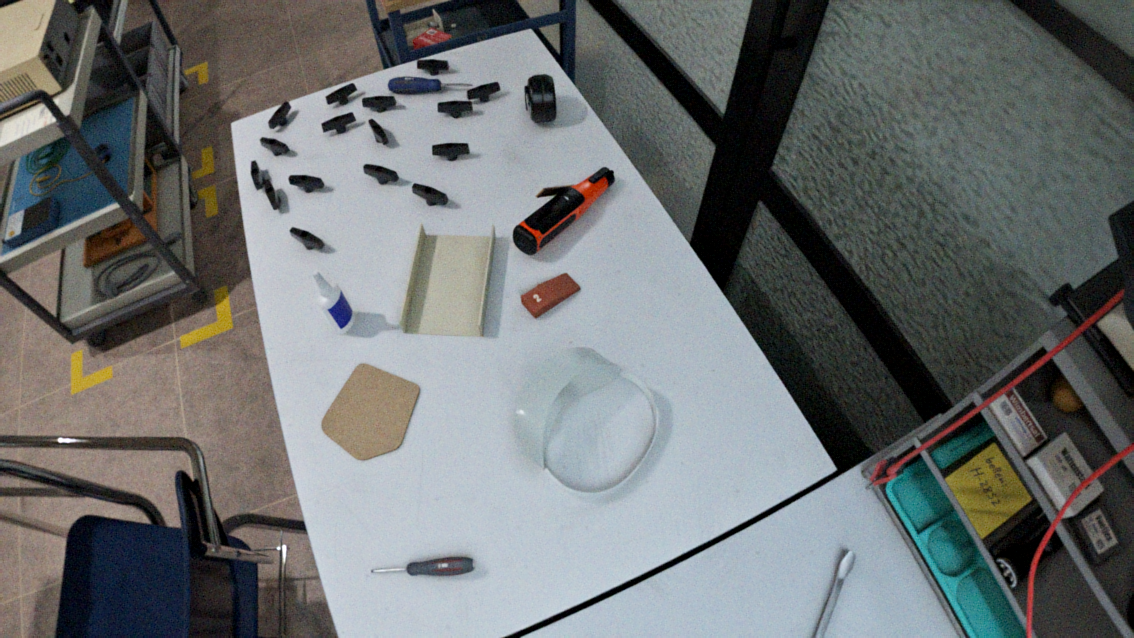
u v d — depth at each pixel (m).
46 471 0.805
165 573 0.883
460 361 0.793
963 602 0.601
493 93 1.068
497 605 0.638
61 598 0.830
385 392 0.766
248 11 2.545
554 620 0.811
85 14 1.274
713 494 0.701
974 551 0.622
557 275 0.862
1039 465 0.428
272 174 0.974
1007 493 0.536
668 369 0.786
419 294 0.845
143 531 0.902
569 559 0.664
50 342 1.627
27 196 1.335
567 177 0.959
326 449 0.730
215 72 2.297
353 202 0.937
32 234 1.243
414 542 0.673
